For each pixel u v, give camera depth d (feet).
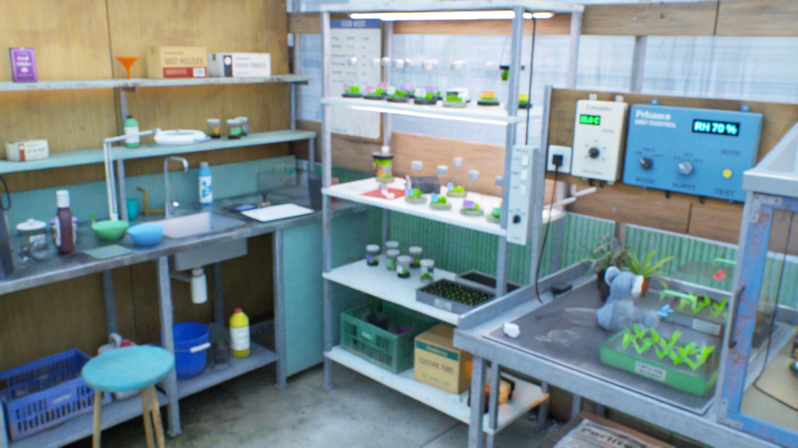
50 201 9.827
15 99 9.413
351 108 11.804
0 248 7.692
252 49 12.101
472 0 7.946
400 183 10.883
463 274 10.306
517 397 9.790
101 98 10.287
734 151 6.225
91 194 10.251
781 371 6.453
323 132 10.170
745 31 7.425
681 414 5.626
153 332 11.717
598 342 6.982
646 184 6.847
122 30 10.325
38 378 9.602
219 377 10.310
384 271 10.881
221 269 12.516
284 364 11.199
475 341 7.018
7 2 9.113
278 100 12.738
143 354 8.014
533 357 6.559
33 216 9.692
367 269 10.951
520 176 7.929
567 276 8.846
